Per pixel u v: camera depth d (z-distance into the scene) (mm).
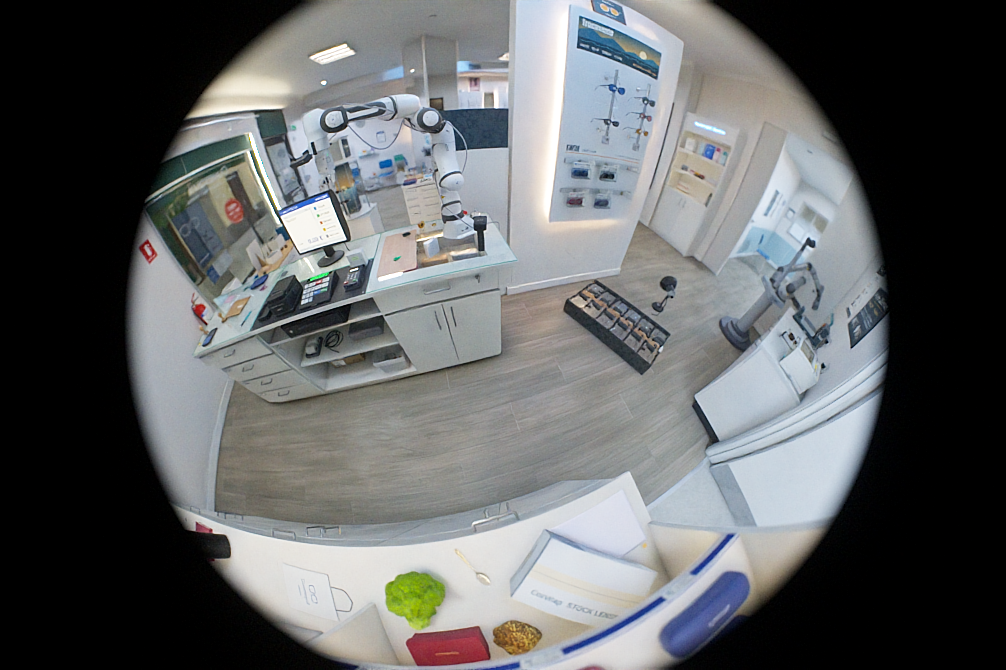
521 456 1292
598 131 1119
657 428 1363
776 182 1863
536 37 624
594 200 1575
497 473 1218
